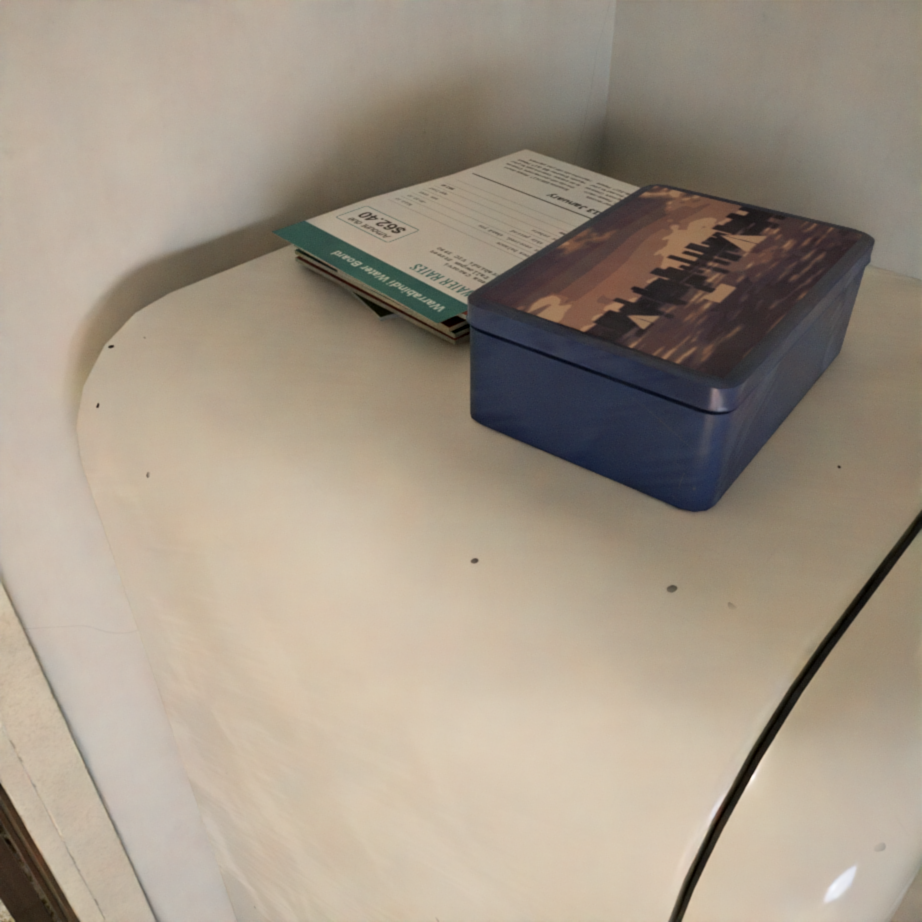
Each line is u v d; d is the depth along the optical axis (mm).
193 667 771
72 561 840
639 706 424
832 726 391
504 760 467
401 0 856
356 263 681
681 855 408
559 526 490
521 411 533
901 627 427
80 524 829
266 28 761
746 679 412
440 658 487
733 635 428
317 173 867
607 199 778
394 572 510
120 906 1083
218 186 790
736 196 1116
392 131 917
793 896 376
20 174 659
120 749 995
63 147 675
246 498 579
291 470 566
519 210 762
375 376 611
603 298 515
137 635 942
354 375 612
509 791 473
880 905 383
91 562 857
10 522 773
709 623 434
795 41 984
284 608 572
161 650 817
